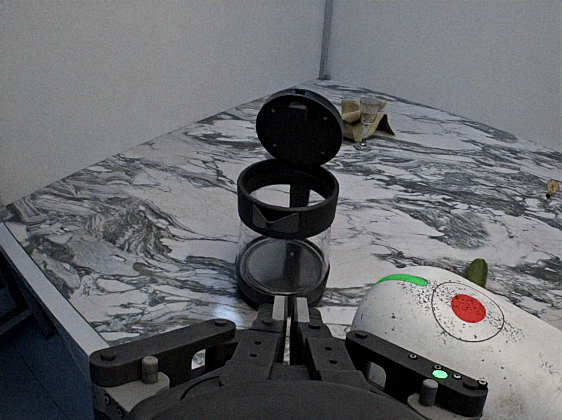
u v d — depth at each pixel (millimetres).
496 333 197
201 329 135
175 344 120
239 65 1125
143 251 608
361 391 58
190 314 509
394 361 121
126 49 792
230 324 142
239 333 146
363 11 1310
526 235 700
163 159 875
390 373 121
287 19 1219
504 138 1139
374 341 137
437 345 200
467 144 1063
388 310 223
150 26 817
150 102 912
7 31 558
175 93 967
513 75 1095
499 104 1168
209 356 137
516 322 204
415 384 113
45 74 659
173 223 675
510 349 188
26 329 1392
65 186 759
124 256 595
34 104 665
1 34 551
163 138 972
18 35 579
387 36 1303
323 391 56
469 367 188
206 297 537
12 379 1191
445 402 103
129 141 906
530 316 215
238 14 1030
